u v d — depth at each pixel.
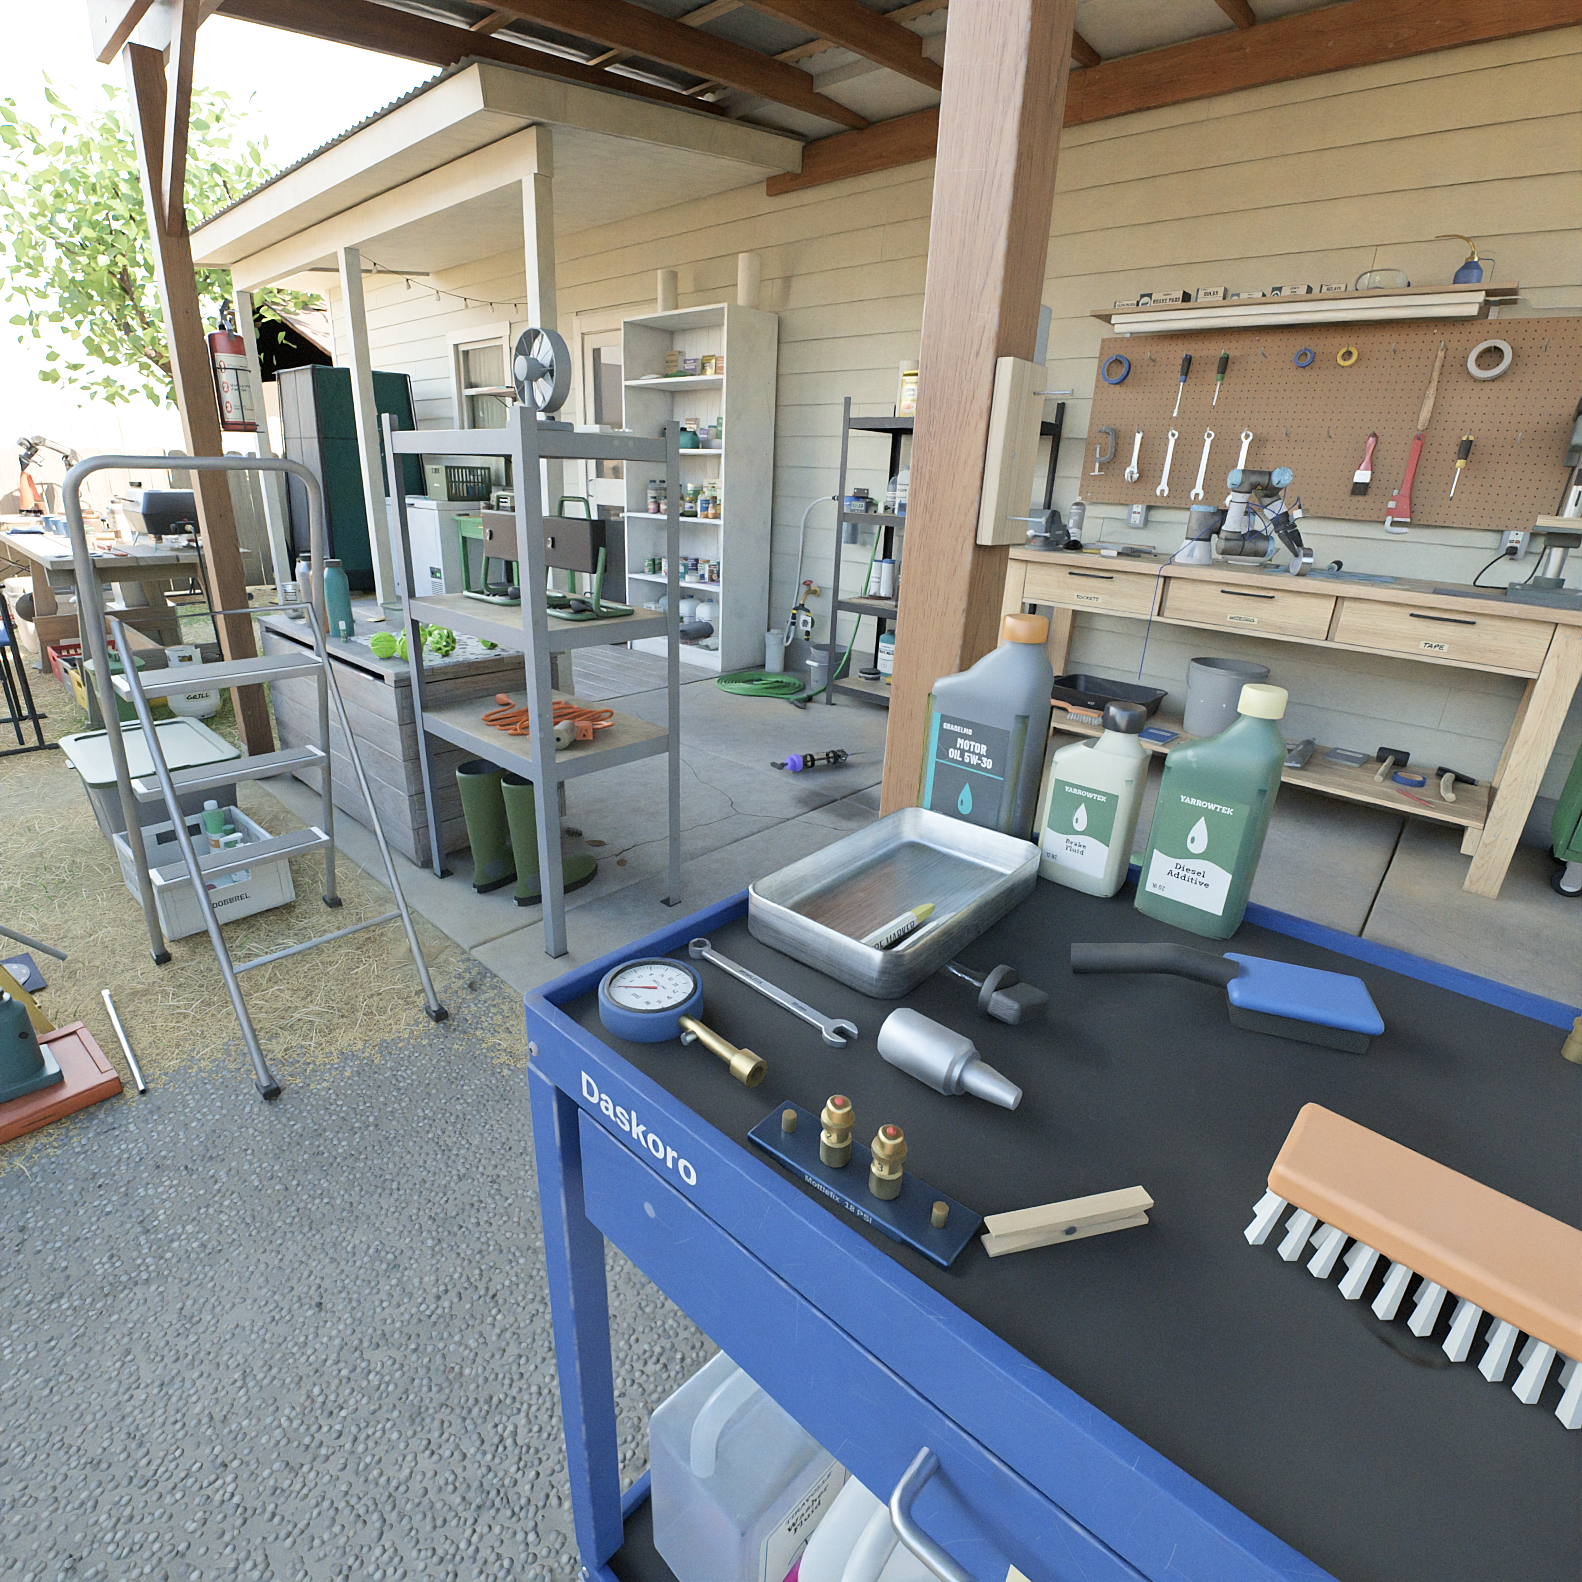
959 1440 0.336
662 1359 1.097
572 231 5.399
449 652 2.349
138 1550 0.852
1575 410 2.338
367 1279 1.183
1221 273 3.096
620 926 2.146
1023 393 0.816
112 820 2.217
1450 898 2.483
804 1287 0.381
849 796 3.094
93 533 3.609
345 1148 1.411
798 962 0.588
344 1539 0.880
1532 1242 0.321
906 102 3.648
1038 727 0.710
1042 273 0.818
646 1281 1.203
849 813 2.937
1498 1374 0.313
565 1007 0.527
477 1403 1.029
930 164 3.744
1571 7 2.259
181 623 5.681
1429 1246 0.320
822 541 4.699
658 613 2.001
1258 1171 0.418
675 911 2.232
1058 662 3.829
